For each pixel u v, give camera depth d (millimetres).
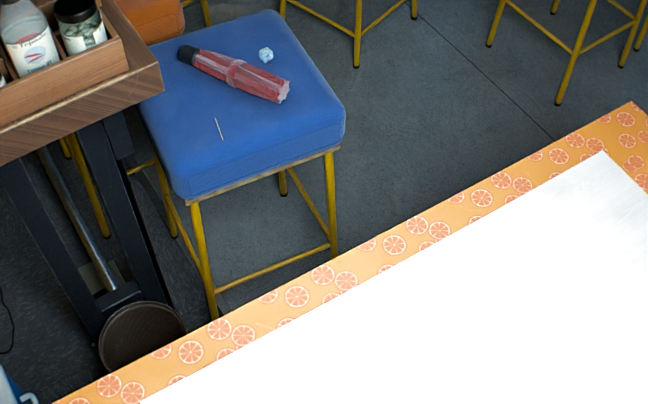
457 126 2390
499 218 1207
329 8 2732
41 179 2251
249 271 2066
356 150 2326
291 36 1554
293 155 1460
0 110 973
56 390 1849
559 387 1034
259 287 2037
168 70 1481
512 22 2702
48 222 1382
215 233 2140
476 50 2606
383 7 2739
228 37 1540
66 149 2255
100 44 1003
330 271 1150
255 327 1092
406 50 2600
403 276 1142
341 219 2172
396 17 2706
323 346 1072
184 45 1469
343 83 2499
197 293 2024
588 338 1079
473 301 1117
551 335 1083
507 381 1040
